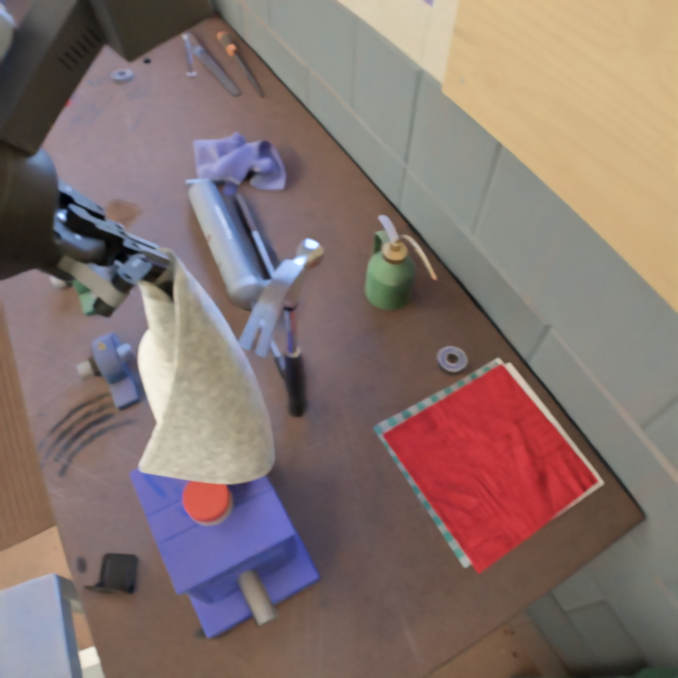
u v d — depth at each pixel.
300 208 1.051
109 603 0.657
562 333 0.780
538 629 1.283
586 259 0.675
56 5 0.201
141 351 0.576
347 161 1.134
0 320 1.947
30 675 0.618
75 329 0.883
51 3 0.202
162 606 0.660
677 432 0.646
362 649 0.643
